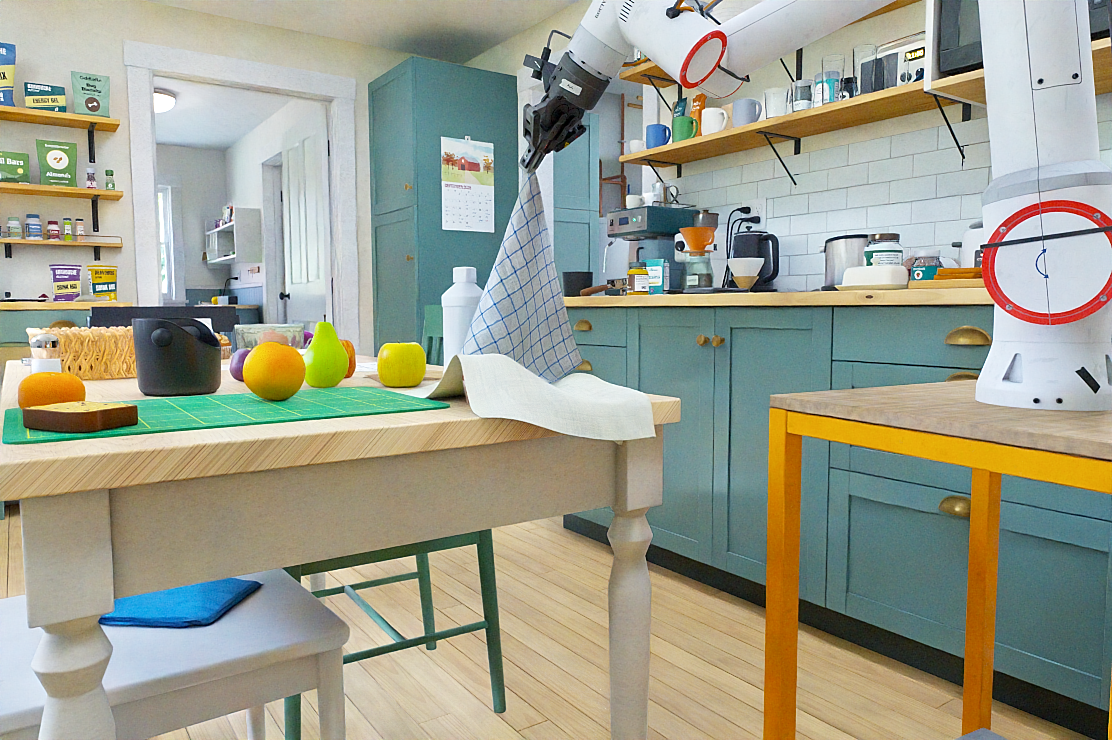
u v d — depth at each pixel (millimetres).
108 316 2156
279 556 792
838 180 2580
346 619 2194
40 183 3406
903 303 1759
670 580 2505
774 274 2607
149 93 3724
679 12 975
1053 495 1544
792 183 2732
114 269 3535
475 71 4016
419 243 3901
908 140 2374
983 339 1627
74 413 742
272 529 787
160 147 6903
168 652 949
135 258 3727
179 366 1076
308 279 4714
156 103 5191
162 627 1024
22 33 3429
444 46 4343
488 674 1862
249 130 6380
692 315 2343
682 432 2414
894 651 1930
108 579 686
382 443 806
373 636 2080
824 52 2610
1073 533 1518
